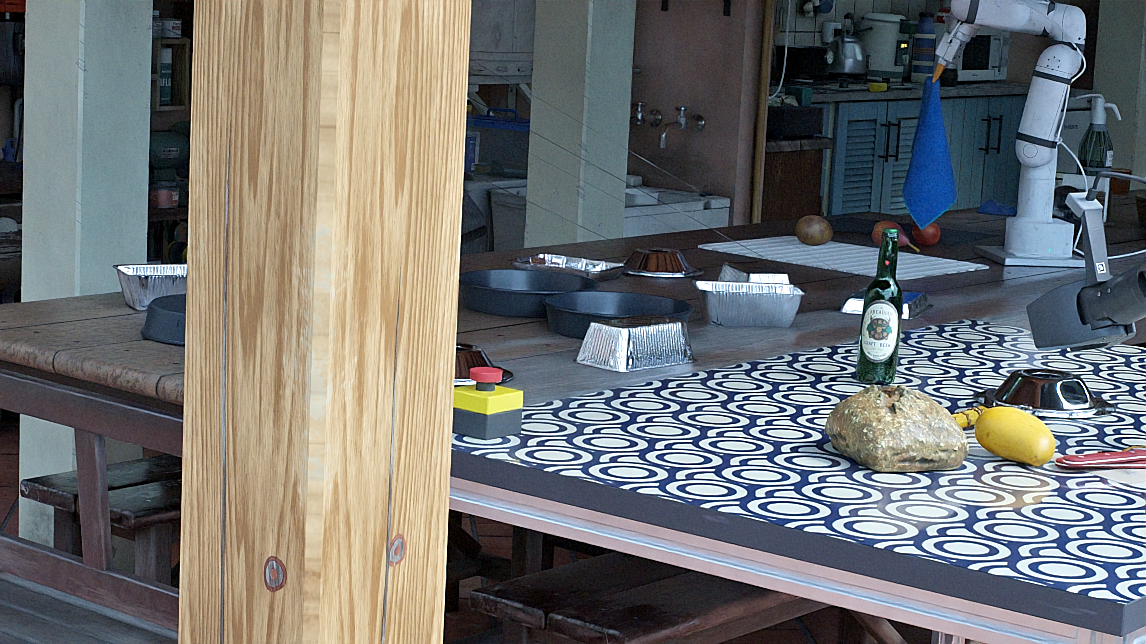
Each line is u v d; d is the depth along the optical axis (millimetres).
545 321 4217
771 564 2565
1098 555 2480
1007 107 10362
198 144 1720
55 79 4809
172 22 7282
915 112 9773
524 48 7391
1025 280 5071
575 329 4048
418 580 1776
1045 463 2881
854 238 5637
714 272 4938
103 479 2988
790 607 3925
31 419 4969
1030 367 3586
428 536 1778
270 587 1716
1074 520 2628
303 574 1693
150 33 4880
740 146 7358
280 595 1711
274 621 1717
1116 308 3059
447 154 1732
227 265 1712
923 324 4405
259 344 1699
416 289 1727
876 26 10120
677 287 4701
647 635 3561
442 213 1737
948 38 5305
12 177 6245
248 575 1731
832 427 2897
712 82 7386
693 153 7460
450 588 5139
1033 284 5016
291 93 1653
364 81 1654
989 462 2904
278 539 1706
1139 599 2324
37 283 4911
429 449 1764
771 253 5248
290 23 1647
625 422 3027
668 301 4227
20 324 3908
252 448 1714
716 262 5095
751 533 2565
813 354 3598
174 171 7157
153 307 3845
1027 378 3253
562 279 4456
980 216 6380
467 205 6738
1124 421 3206
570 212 6081
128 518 4082
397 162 1692
